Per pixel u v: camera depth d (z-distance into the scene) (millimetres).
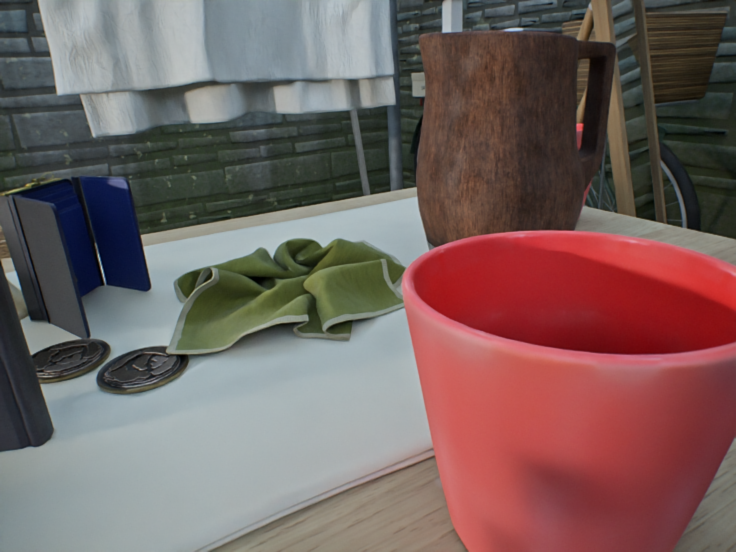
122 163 3162
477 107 365
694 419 128
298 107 1388
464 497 170
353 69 1389
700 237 496
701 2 1957
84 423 270
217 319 375
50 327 381
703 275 180
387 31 1391
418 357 167
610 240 206
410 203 667
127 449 248
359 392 281
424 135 406
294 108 1387
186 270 480
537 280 219
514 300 220
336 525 203
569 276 216
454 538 195
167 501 214
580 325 217
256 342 342
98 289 448
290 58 1331
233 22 1253
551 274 217
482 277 215
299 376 300
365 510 210
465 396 147
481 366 137
